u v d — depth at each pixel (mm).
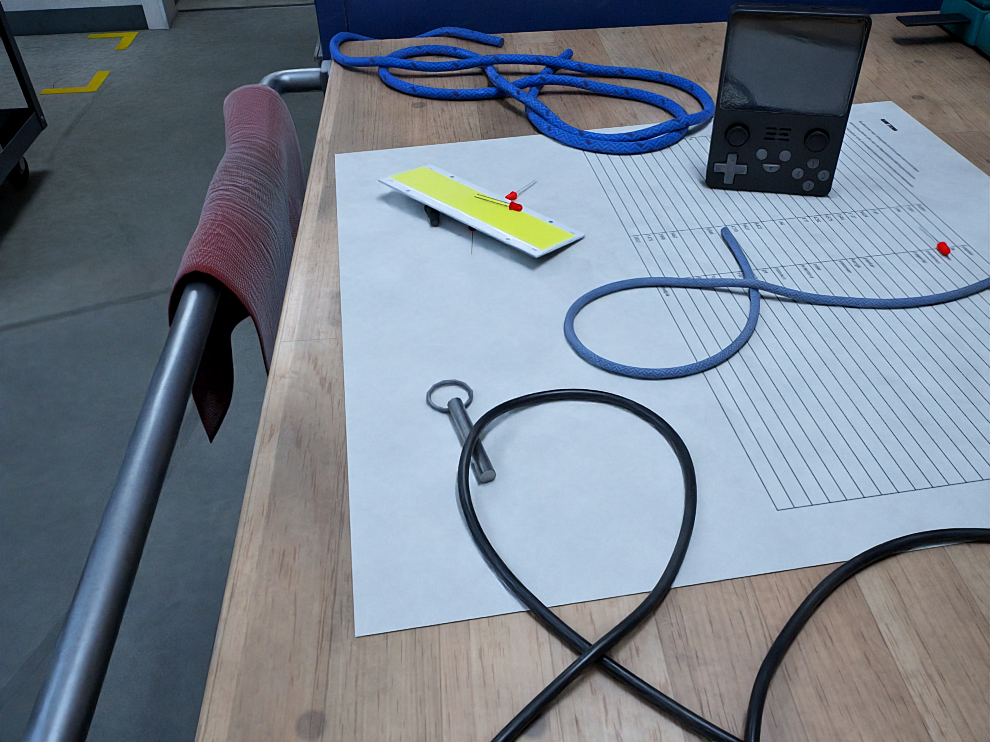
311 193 607
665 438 411
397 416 427
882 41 803
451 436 416
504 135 671
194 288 540
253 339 1959
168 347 496
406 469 400
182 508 1576
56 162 2678
